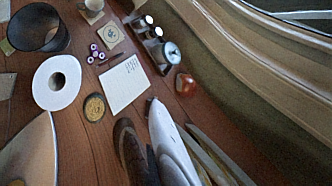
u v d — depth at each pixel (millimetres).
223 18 278
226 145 232
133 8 393
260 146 295
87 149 171
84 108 204
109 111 220
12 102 185
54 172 150
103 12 416
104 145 179
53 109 143
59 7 385
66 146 168
